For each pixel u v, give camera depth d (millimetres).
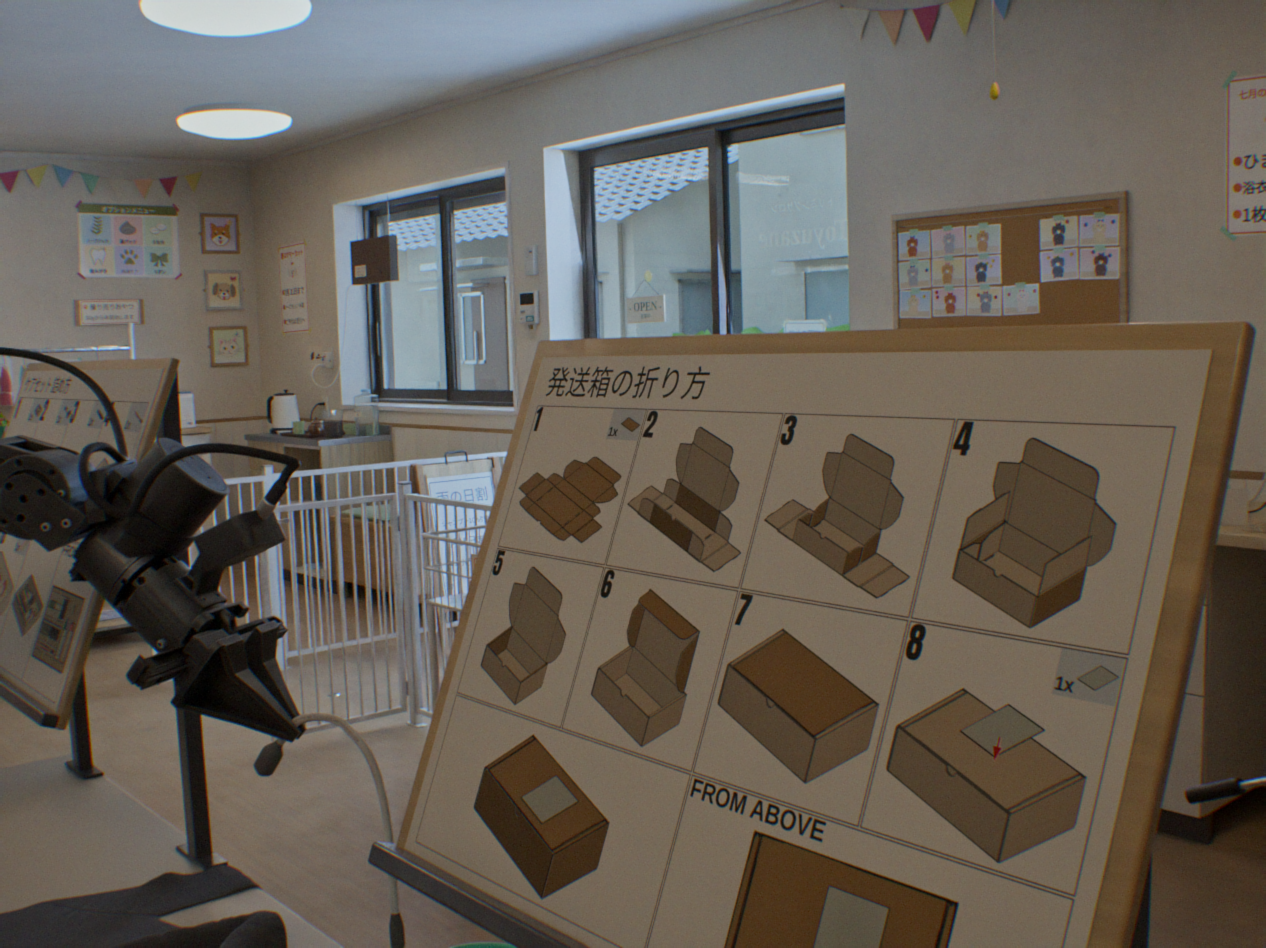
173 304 7739
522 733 613
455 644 674
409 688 4388
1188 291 3556
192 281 7806
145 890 1113
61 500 893
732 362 582
